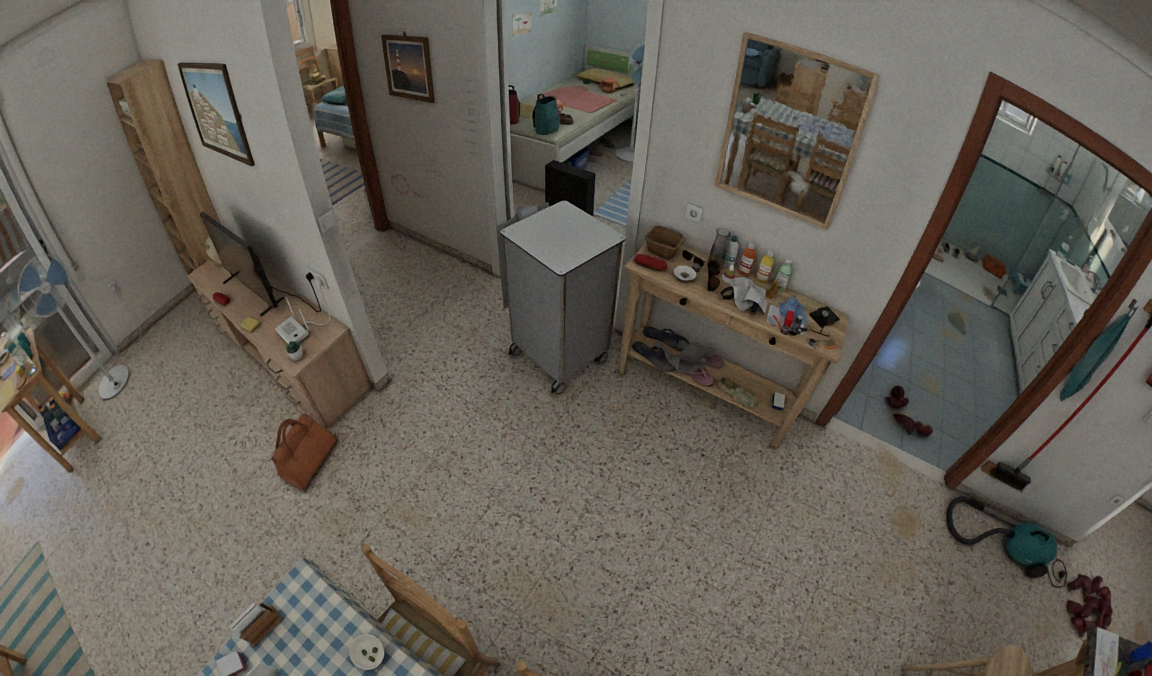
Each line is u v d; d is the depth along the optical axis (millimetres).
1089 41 836
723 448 2580
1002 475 1979
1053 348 2349
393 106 2990
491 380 2869
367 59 2830
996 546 2026
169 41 1790
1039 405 1707
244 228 2578
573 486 2422
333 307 2404
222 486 2262
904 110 1476
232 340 3011
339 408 2611
